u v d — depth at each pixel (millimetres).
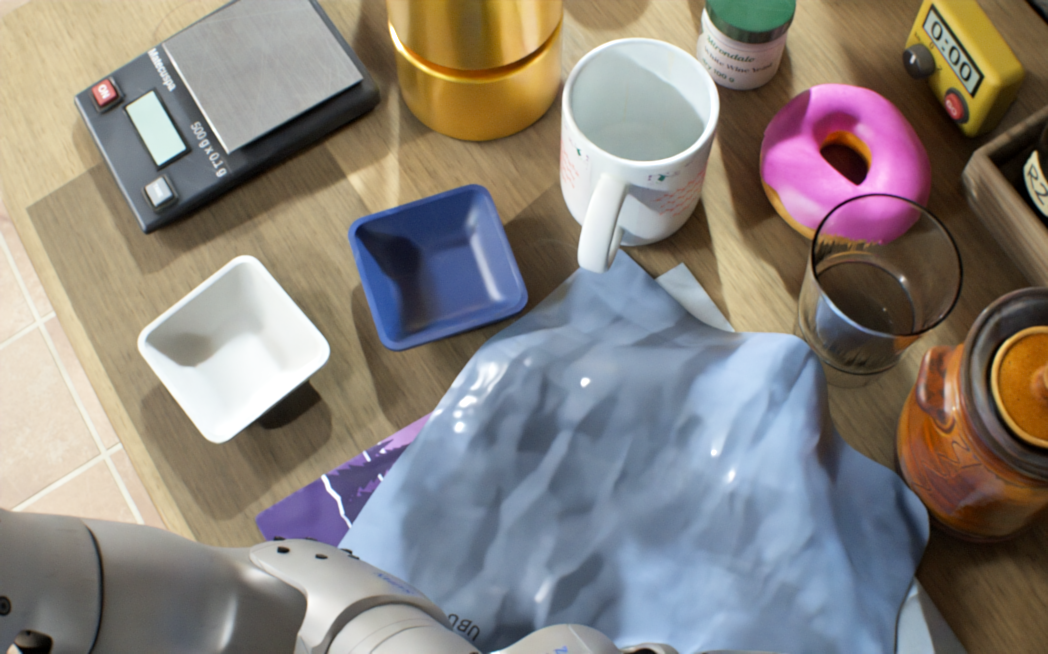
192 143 753
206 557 562
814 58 792
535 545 675
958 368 604
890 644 637
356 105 759
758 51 742
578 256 689
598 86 713
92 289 737
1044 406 582
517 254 742
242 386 713
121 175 749
